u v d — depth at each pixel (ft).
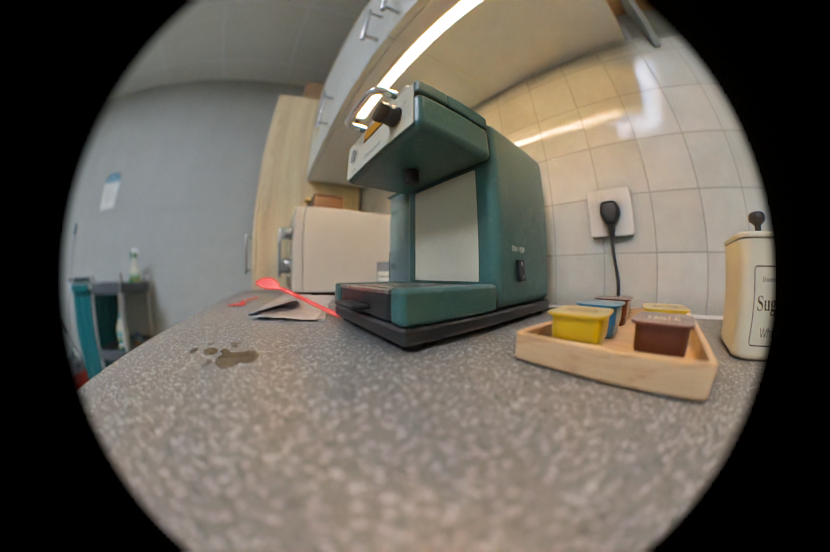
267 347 0.586
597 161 0.996
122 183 2.034
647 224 0.799
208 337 0.582
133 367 0.227
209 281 3.952
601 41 0.626
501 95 1.500
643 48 0.419
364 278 2.411
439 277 1.113
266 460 0.178
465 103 1.740
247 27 2.021
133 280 2.312
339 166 3.056
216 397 0.274
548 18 0.632
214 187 3.870
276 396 0.332
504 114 1.513
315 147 2.827
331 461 0.204
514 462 0.198
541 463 0.185
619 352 0.311
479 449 0.232
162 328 3.117
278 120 3.037
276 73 3.960
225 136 3.818
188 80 2.558
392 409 0.336
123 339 1.716
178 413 0.188
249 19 1.817
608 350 0.333
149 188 2.694
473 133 0.773
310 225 2.071
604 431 0.203
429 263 1.172
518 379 0.422
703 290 0.523
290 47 3.197
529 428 0.259
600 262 1.058
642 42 0.395
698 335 0.257
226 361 0.429
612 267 0.996
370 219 2.434
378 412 0.325
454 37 0.977
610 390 0.300
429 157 0.842
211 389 0.292
